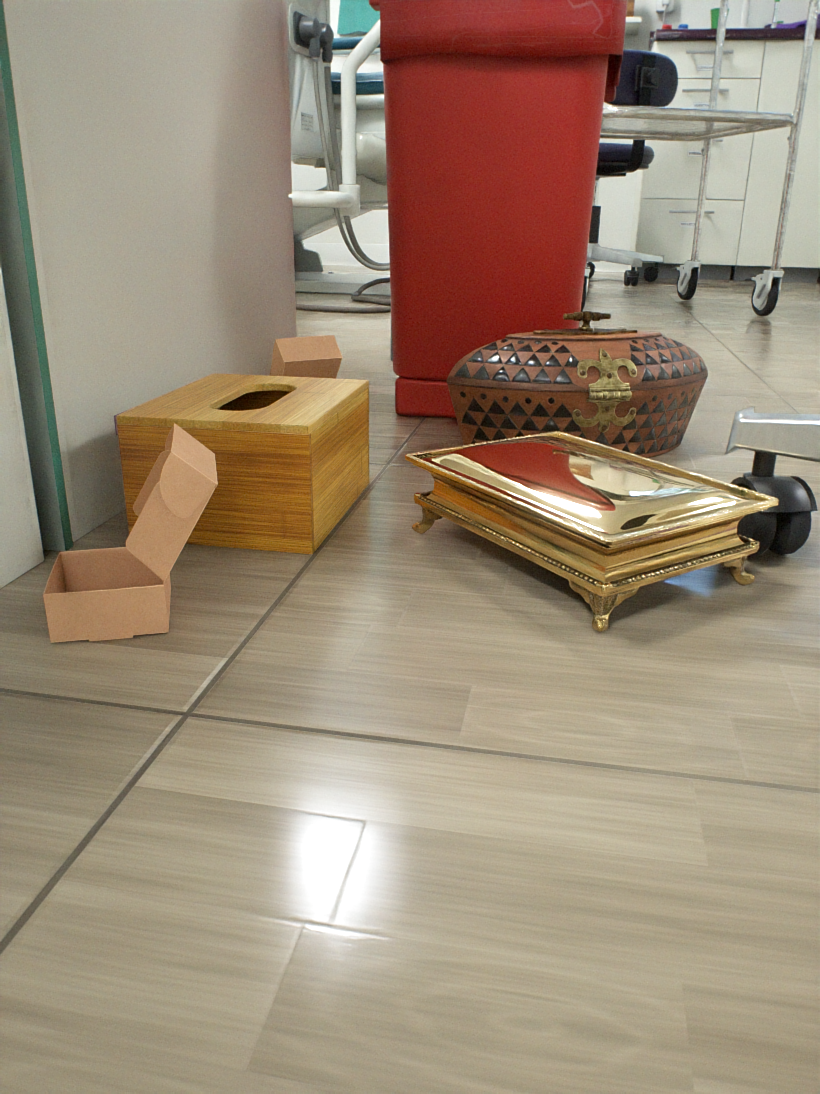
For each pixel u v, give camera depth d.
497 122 0.872
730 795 0.353
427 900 0.298
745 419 0.597
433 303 0.956
